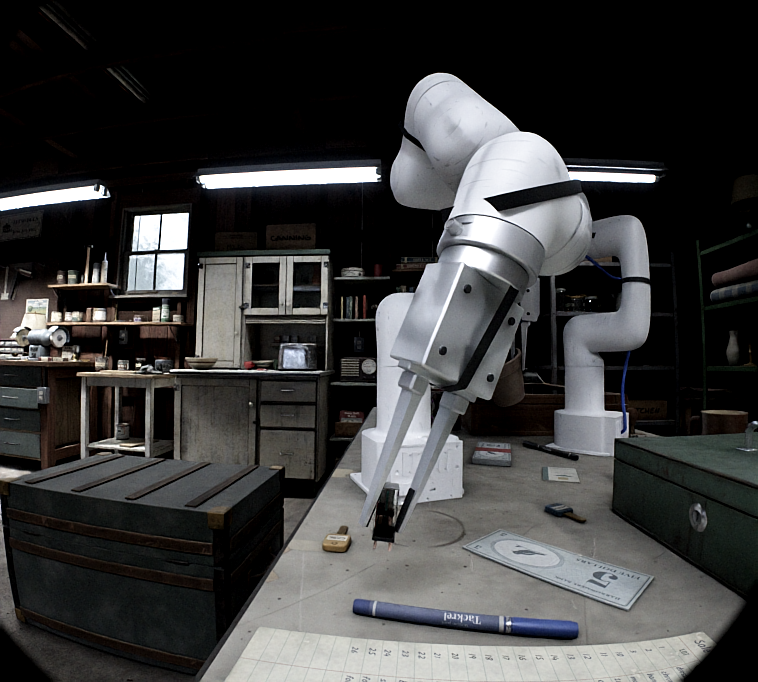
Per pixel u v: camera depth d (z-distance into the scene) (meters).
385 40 2.576
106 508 1.092
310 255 3.076
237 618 0.264
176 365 3.430
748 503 0.258
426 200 0.512
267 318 3.068
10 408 2.938
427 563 0.353
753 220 2.053
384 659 0.209
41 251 3.691
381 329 0.581
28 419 2.901
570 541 0.388
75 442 3.259
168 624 1.048
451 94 0.383
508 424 0.991
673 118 2.870
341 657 0.210
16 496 1.138
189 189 3.524
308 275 3.357
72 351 3.512
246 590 1.173
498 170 0.275
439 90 0.402
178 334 3.437
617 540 0.383
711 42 1.769
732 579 0.259
